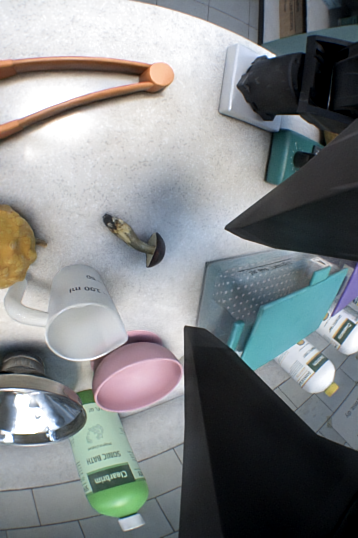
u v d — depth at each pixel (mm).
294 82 114
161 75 119
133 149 165
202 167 203
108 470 190
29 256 126
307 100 114
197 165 200
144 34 109
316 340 605
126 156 165
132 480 189
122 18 92
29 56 82
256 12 663
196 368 55
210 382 52
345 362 532
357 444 305
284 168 217
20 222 115
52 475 250
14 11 52
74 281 162
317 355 384
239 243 285
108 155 158
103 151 154
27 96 101
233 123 191
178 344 335
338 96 99
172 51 127
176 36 118
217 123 184
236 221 65
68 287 154
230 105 162
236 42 138
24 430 186
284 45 639
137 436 354
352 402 409
